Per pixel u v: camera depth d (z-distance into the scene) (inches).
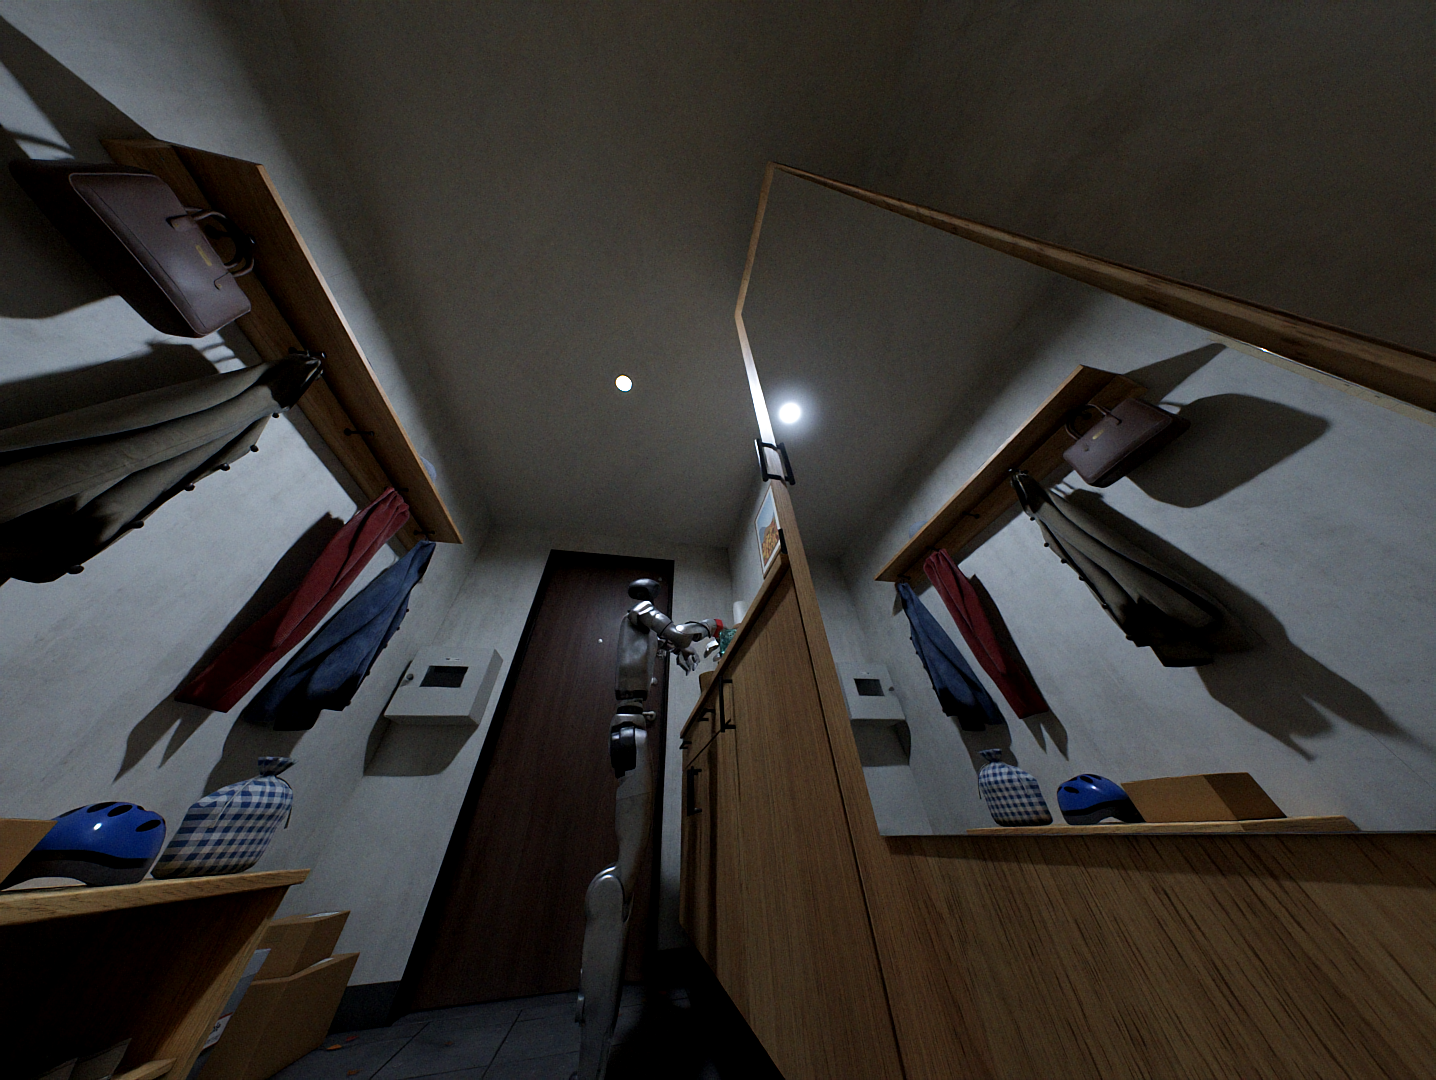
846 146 48.10
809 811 18.54
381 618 53.01
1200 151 17.15
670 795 68.92
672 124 45.97
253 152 37.38
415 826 59.05
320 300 39.29
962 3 34.22
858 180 50.68
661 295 60.48
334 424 47.22
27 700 26.97
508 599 88.18
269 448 41.80
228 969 31.54
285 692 43.88
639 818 34.93
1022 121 26.66
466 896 57.48
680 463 88.04
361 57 41.12
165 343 32.35
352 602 52.47
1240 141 15.93
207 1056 33.34
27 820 21.52
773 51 41.98
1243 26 16.19
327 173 45.23
